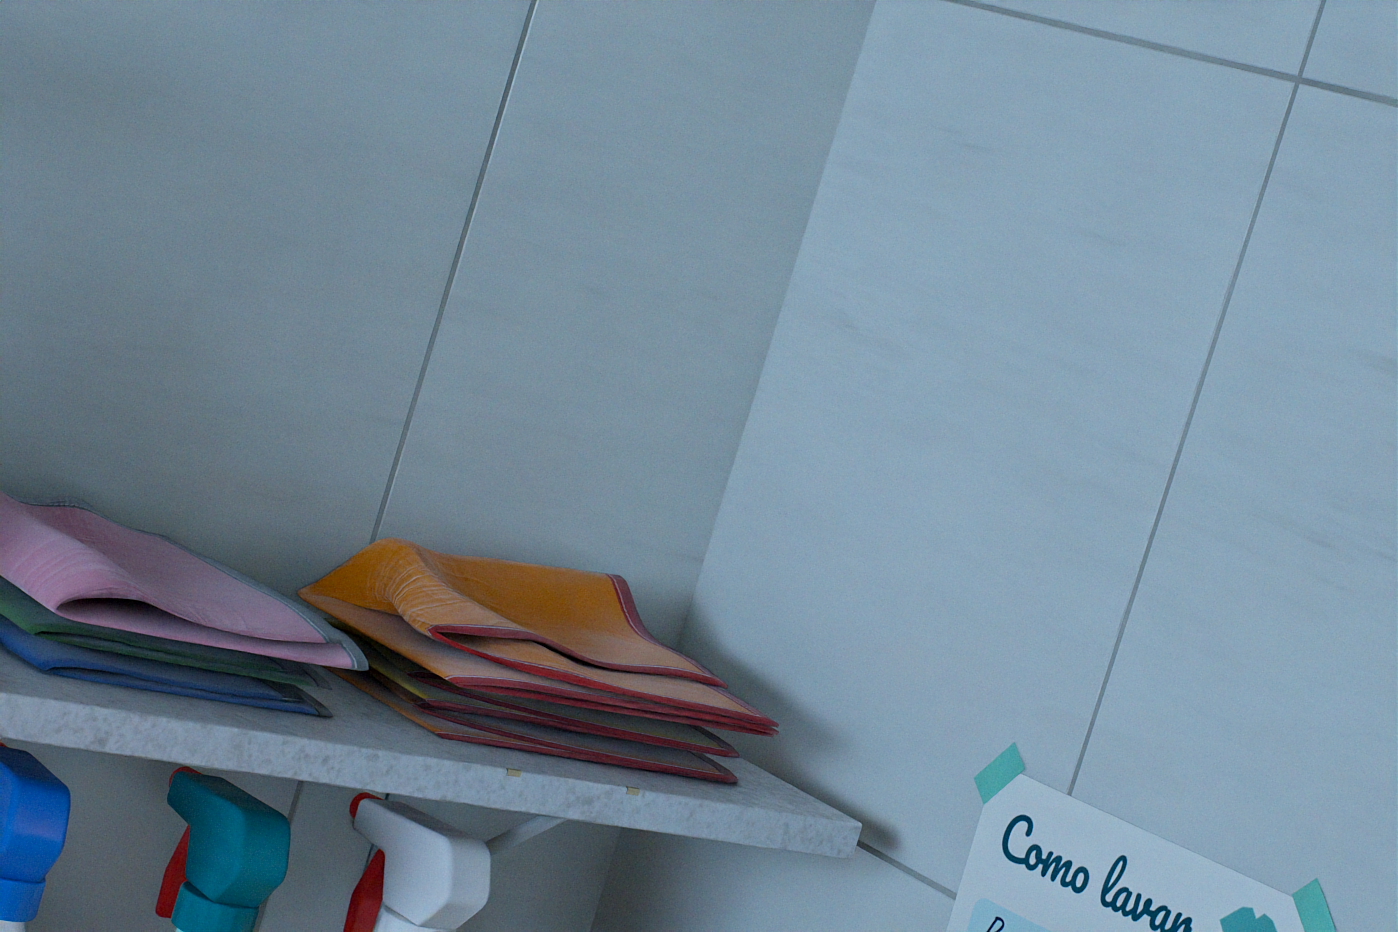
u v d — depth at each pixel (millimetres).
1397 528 1436
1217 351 1532
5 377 1531
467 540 1696
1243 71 1550
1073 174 1623
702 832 1543
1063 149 1631
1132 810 1523
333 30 1581
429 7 1608
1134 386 1568
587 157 1680
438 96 1623
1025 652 1592
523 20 1639
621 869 1792
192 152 1556
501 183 1655
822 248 1756
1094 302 1597
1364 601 1443
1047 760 1569
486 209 1654
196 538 1608
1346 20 1508
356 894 1587
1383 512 1443
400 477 1664
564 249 1686
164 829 1638
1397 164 1471
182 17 1536
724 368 1761
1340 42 1508
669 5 1685
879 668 1667
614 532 1747
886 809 1645
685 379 1749
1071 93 1634
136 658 1438
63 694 1352
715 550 1779
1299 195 1511
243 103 1564
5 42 1490
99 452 1567
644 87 1689
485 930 1764
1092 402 1587
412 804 1715
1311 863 1440
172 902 1527
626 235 1705
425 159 1627
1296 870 1445
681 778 1572
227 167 1568
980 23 1693
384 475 1659
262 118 1572
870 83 1749
